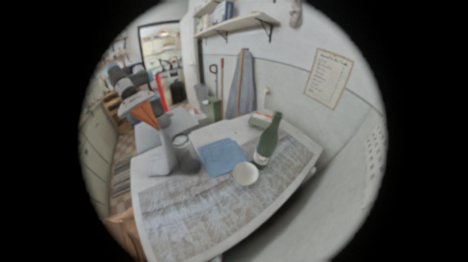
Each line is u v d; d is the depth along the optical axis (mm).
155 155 408
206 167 402
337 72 339
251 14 377
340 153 444
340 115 416
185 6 1061
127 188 948
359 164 185
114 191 857
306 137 583
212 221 267
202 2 799
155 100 470
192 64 1441
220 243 223
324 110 490
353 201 120
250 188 354
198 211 285
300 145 525
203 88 1474
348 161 278
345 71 300
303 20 315
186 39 1326
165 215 257
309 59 433
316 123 563
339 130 446
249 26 594
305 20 307
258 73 788
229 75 1113
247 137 548
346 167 265
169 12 1008
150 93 300
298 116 659
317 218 203
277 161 444
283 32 455
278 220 500
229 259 349
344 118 401
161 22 1079
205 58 1404
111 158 1168
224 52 1005
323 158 585
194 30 1050
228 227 258
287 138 560
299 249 143
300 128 678
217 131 569
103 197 643
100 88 1045
